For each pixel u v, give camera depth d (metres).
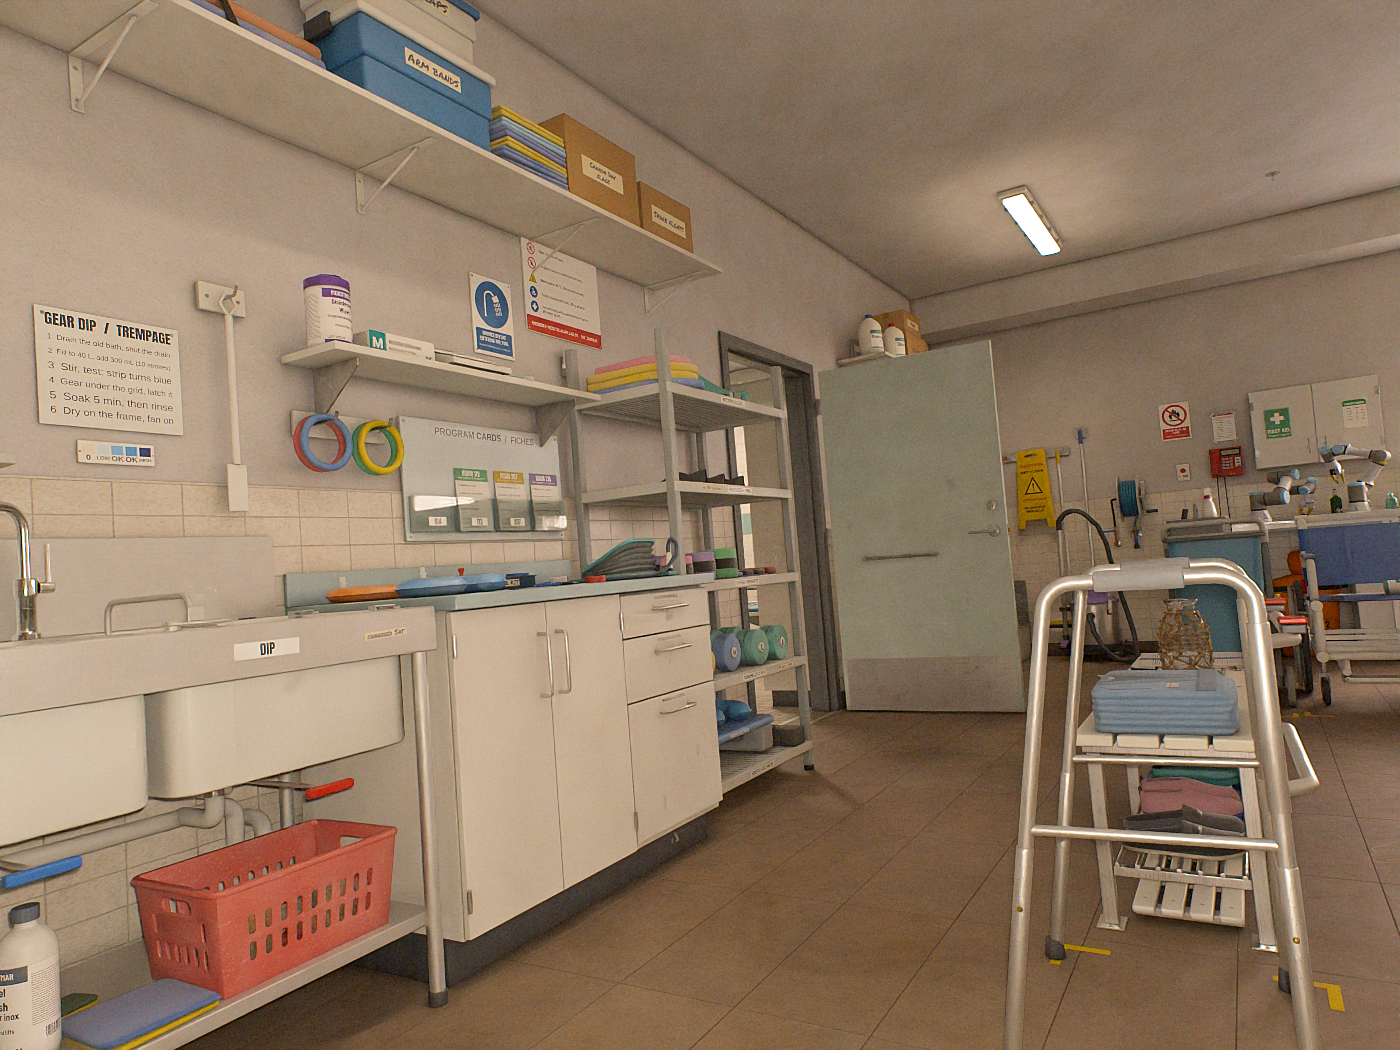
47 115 2.035
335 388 2.485
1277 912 1.799
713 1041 1.757
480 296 3.135
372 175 2.775
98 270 2.090
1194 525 4.524
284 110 2.378
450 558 2.906
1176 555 4.588
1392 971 1.848
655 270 3.832
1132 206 5.752
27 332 1.957
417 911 2.029
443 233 3.021
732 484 3.798
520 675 2.267
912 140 4.578
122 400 2.099
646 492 3.264
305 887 1.799
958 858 2.679
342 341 2.419
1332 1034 1.637
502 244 3.265
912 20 3.558
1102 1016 1.745
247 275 2.402
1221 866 2.069
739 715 3.674
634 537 3.789
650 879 2.703
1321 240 6.022
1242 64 4.120
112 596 2.032
